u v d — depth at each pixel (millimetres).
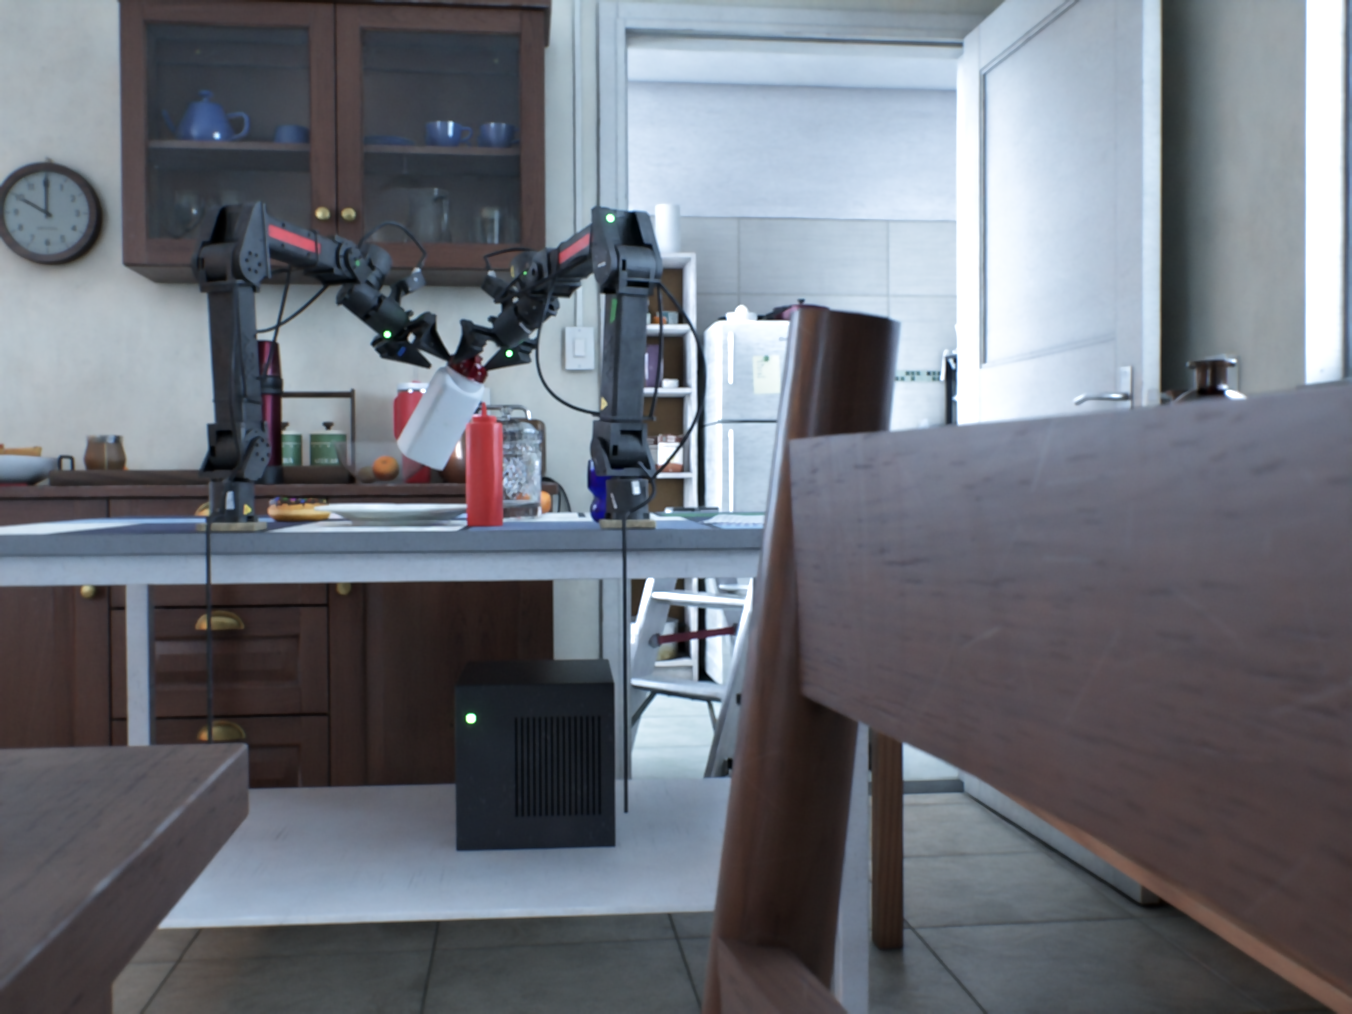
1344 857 130
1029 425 201
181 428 3296
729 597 3578
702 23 3411
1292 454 138
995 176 3303
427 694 2937
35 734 2843
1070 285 2893
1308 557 136
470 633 2945
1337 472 131
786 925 307
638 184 5711
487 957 2337
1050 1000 2132
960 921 2513
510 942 2411
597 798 2205
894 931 2367
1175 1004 2113
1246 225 2488
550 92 3384
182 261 3018
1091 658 184
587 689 2200
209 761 512
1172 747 164
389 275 3183
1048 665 196
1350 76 2291
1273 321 2401
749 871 310
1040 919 2522
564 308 3398
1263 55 2427
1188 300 2706
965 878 2781
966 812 3326
